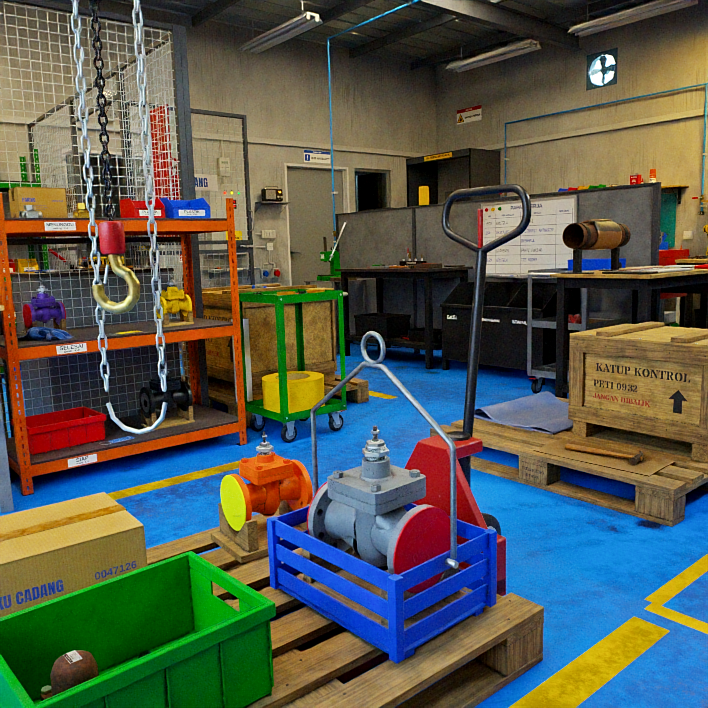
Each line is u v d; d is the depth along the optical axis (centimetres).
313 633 154.9
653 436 301.7
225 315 425.3
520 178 864.5
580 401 302.8
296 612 162.9
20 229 279.8
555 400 371.4
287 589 170.7
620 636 172.6
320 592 158.4
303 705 132.2
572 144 801.4
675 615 181.3
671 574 204.1
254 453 344.0
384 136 904.1
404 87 918.4
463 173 936.2
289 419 355.0
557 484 279.0
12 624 126.4
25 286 367.1
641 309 346.4
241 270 784.9
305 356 438.6
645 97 726.4
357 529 162.3
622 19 651.9
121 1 665.3
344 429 385.1
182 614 151.6
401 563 148.1
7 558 142.6
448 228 219.6
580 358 300.1
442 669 139.1
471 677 154.9
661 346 270.6
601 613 183.9
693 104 688.7
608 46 751.3
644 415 281.9
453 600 158.5
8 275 278.4
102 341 306.6
